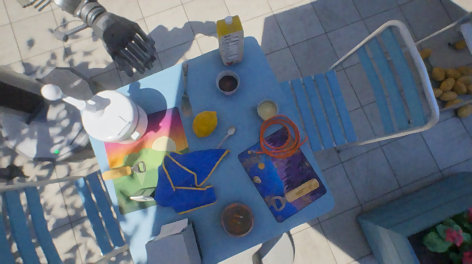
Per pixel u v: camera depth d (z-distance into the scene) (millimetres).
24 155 1239
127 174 735
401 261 1128
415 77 1595
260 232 737
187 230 644
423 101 1573
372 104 1566
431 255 1080
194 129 725
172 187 718
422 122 786
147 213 741
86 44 1602
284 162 766
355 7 1663
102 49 1599
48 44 1599
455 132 1546
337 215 1466
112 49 525
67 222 1440
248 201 750
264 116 766
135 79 1572
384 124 946
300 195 719
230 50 699
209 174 757
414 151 1525
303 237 1444
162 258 581
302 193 718
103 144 770
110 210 1044
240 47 699
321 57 1608
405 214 1213
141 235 732
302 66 1597
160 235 643
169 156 750
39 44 1598
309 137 1093
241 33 633
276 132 779
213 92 798
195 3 1653
